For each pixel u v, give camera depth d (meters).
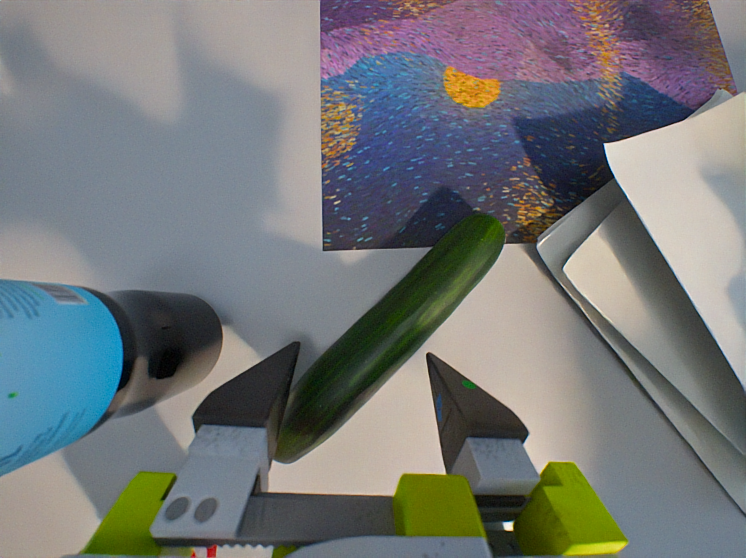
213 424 0.090
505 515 0.095
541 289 0.181
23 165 0.189
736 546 0.158
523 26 0.212
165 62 0.204
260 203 0.187
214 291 0.177
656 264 0.158
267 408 0.095
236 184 0.189
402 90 0.200
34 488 0.157
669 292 0.154
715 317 0.127
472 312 0.178
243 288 0.178
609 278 0.155
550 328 0.177
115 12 0.211
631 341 0.147
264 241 0.183
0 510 0.155
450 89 0.201
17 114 0.196
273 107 0.199
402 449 0.164
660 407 0.162
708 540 0.158
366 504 0.082
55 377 0.075
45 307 0.079
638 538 0.158
